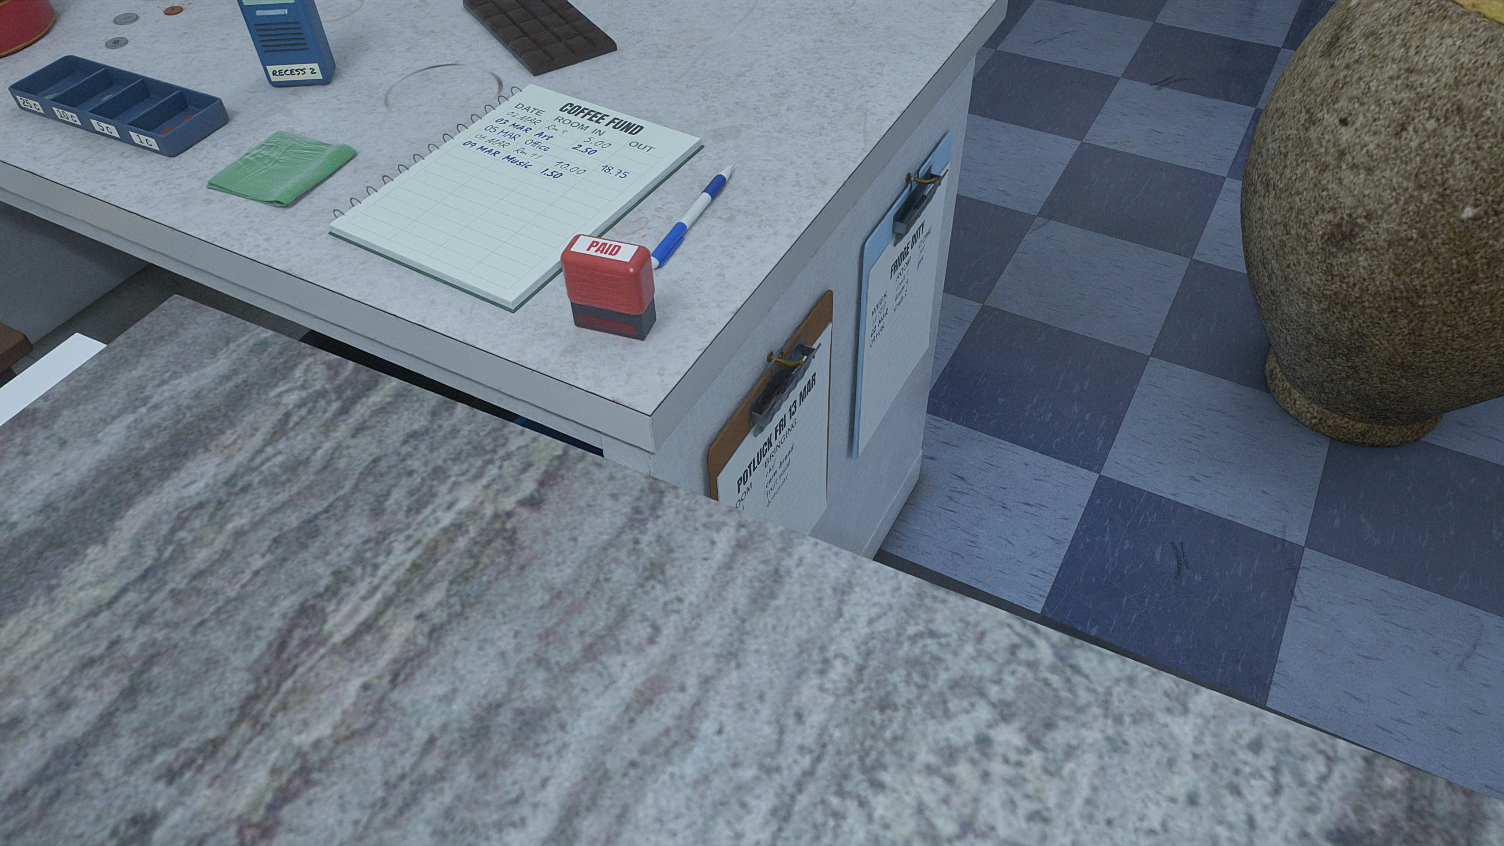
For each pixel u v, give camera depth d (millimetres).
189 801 438
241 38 1067
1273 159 1464
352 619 496
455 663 479
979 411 1777
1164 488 1655
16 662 485
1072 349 1874
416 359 843
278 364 617
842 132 920
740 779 438
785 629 487
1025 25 2683
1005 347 1882
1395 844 414
